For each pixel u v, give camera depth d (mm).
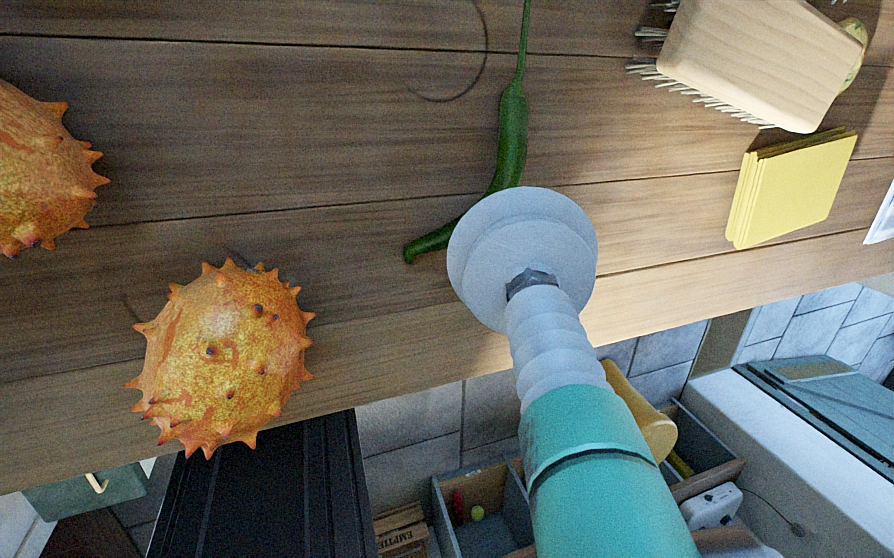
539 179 297
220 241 238
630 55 279
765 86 272
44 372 235
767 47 258
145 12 183
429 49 233
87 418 256
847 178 437
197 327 183
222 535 513
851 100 382
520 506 1831
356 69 223
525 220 96
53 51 178
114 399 257
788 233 443
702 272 419
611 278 373
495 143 272
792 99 287
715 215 386
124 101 194
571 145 294
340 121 232
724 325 2171
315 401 315
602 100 286
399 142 249
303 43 209
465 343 344
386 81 231
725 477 1935
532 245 97
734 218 389
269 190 235
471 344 347
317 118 227
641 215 351
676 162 338
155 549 485
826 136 374
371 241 272
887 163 451
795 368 2453
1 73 175
